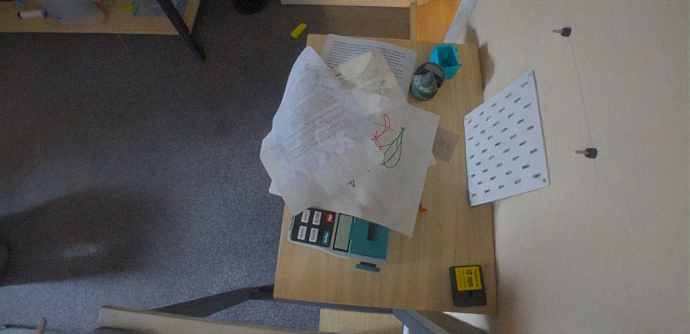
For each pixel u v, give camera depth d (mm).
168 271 1409
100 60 1791
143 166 1574
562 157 438
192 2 1640
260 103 1681
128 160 1586
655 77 299
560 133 446
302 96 726
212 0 1922
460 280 584
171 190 1532
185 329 531
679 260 261
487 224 632
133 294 1376
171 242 1451
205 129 1636
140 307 1358
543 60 498
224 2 1914
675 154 274
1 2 1687
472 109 716
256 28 1844
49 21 1625
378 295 592
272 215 1488
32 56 1815
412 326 864
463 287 579
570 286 399
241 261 1422
